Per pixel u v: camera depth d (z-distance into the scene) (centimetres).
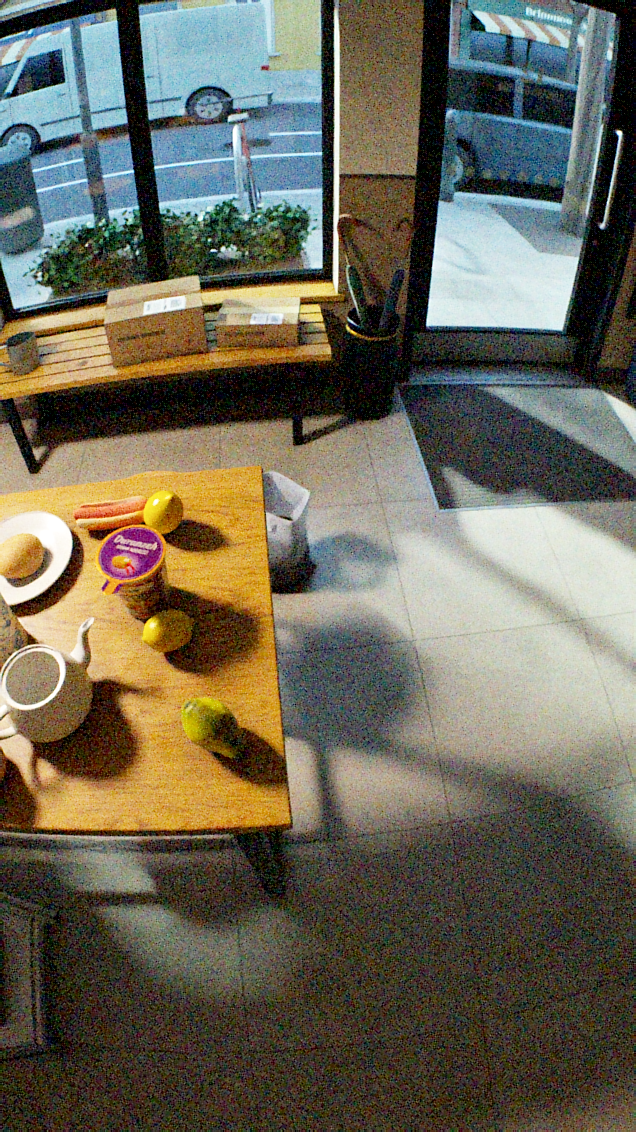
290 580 199.6
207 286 243.0
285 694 180.7
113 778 69.9
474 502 227.6
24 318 239.3
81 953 130.0
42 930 124.2
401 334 256.0
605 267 237.4
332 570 209.1
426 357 283.4
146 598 80.1
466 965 128.6
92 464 245.2
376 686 181.9
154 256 227.7
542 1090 101.4
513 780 161.3
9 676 73.7
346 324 250.1
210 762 71.6
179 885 144.4
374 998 124.4
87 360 216.7
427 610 198.4
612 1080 99.2
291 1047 115.9
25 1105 96.6
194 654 81.1
